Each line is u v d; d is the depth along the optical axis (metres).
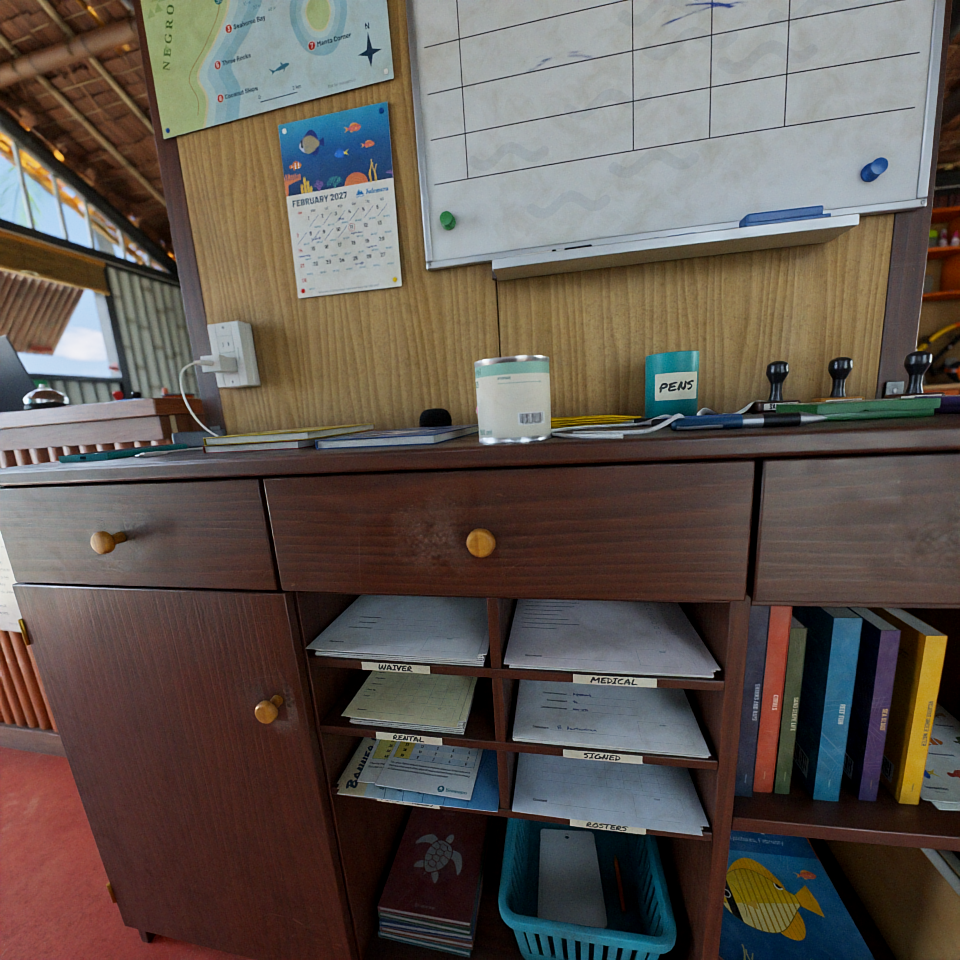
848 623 0.405
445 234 0.700
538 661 0.442
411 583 0.431
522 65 0.627
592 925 0.620
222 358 0.755
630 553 0.381
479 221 0.686
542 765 0.541
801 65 0.564
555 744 0.464
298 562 0.452
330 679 0.546
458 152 0.670
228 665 0.502
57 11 1.789
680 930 0.577
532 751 0.467
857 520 0.340
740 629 0.394
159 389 2.951
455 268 0.719
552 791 0.503
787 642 0.424
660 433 0.382
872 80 0.553
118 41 1.822
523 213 0.671
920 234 0.588
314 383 0.813
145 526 0.482
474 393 0.758
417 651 0.467
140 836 0.609
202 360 0.727
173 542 0.479
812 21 0.552
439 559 0.419
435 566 0.421
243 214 0.769
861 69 0.553
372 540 0.429
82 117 2.209
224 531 0.462
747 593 0.381
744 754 0.449
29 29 1.850
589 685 0.545
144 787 0.582
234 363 0.783
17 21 1.818
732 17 0.567
